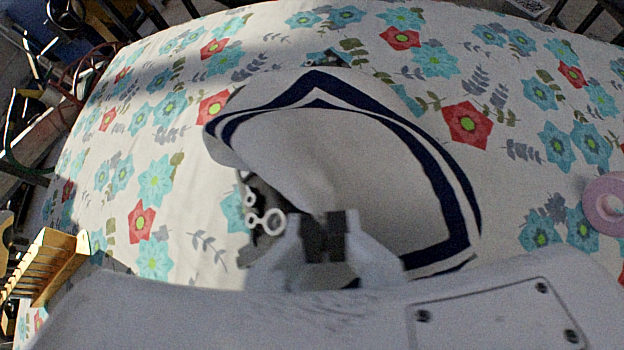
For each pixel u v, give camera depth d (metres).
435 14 0.290
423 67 0.254
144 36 2.524
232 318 0.051
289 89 0.192
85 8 0.847
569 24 1.131
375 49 0.280
